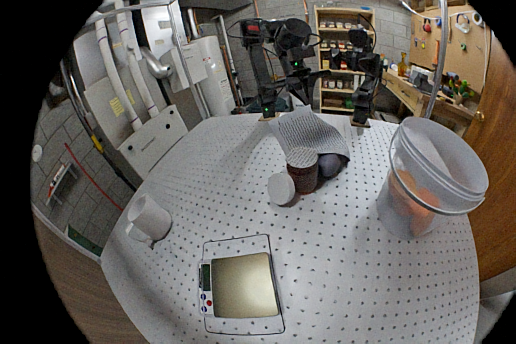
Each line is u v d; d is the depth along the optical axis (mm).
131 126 612
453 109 493
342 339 143
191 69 828
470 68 295
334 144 407
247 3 1092
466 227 198
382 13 868
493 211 264
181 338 139
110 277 194
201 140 619
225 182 415
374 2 775
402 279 190
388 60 1393
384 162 395
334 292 207
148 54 508
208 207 362
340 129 534
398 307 156
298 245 277
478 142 392
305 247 273
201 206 366
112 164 504
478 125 366
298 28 204
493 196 277
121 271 220
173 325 156
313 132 375
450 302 109
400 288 180
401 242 240
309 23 1338
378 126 536
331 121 582
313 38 1516
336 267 237
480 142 374
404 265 207
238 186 399
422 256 205
